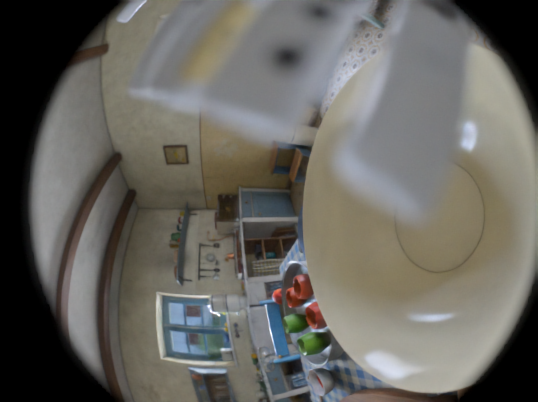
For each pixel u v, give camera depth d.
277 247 2.281
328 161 0.201
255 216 2.199
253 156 2.130
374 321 0.131
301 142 1.787
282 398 0.743
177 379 0.772
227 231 2.252
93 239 0.877
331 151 0.193
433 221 0.132
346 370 0.215
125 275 1.393
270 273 1.798
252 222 2.152
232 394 0.837
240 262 1.883
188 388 0.736
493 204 0.054
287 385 0.966
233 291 1.936
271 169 2.044
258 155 2.137
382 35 0.656
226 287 1.943
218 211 2.244
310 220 0.217
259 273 1.713
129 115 1.082
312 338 0.287
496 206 0.050
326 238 0.216
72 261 0.397
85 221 0.706
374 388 0.126
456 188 0.103
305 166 2.206
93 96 0.500
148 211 2.236
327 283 0.186
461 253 0.091
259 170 2.338
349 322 0.140
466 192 0.090
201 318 1.700
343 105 0.146
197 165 1.993
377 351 0.091
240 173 2.297
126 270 1.449
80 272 0.513
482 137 0.053
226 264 2.168
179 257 1.804
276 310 0.679
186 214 2.314
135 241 1.804
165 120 1.368
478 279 0.056
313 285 0.184
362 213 0.216
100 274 0.876
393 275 0.163
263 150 2.094
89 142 0.708
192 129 1.590
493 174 0.051
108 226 1.238
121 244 1.527
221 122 1.645
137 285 1.413
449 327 0.058
